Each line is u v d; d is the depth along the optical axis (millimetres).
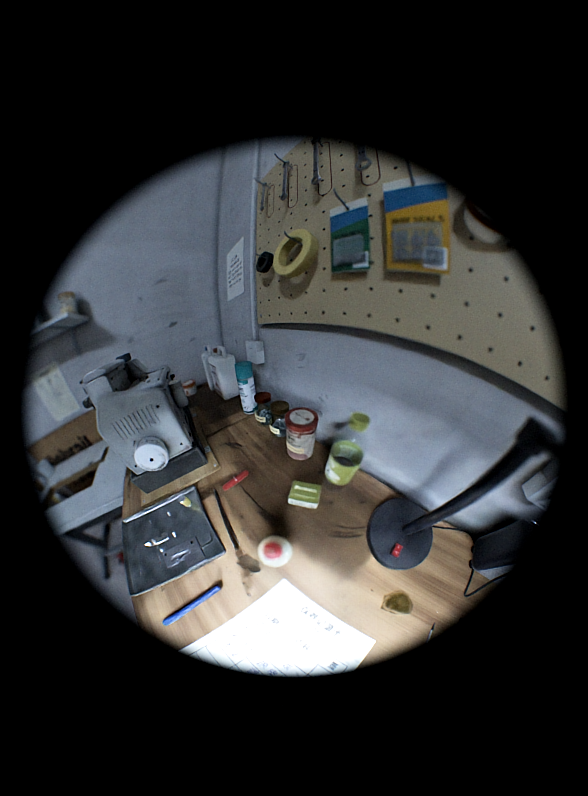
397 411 243
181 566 116
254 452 405
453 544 109
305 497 259
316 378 379
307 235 149
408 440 239
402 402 229
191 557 138
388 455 288
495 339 63
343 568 147
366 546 177
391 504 232
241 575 134
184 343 672
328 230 147
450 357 135
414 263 94
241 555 169
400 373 214
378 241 112
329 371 339
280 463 375
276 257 216
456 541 111
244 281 432
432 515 121
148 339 502
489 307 54
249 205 207
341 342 282
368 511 244
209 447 391
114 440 145
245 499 279
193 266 467
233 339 695
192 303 590
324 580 131
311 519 243
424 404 195
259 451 409
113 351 368
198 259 459
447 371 146
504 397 75
